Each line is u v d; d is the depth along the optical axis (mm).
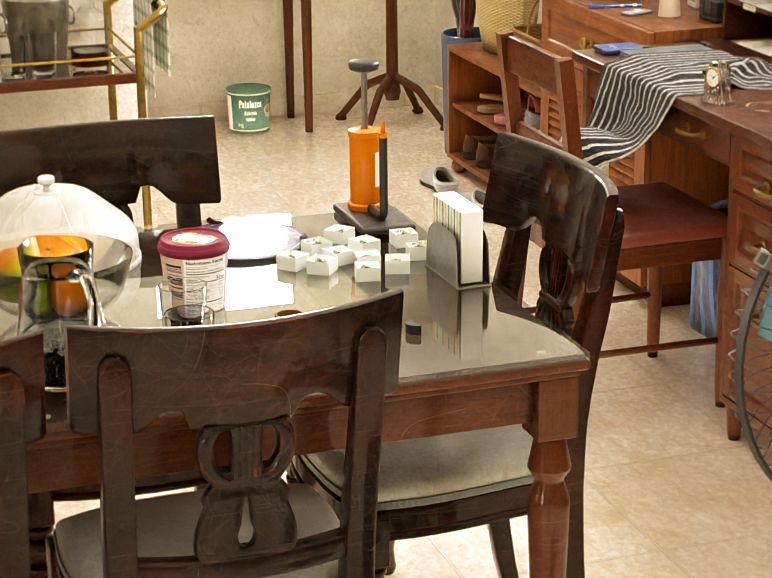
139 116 4855
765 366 4203
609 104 4715
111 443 2497
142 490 3267
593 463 4315
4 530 2503
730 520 4024
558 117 5708
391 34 7342
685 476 4241
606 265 3094
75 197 3370
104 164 3567
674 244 4458
